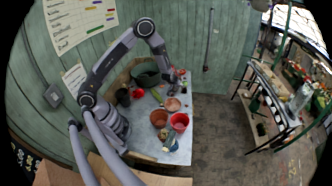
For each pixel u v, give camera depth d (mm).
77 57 345
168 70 462
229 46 1210
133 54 982
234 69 1468
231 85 2161
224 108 1703
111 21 521
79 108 397
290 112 471
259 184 636
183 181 347
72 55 309
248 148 1106
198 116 1628
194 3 871
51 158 157
